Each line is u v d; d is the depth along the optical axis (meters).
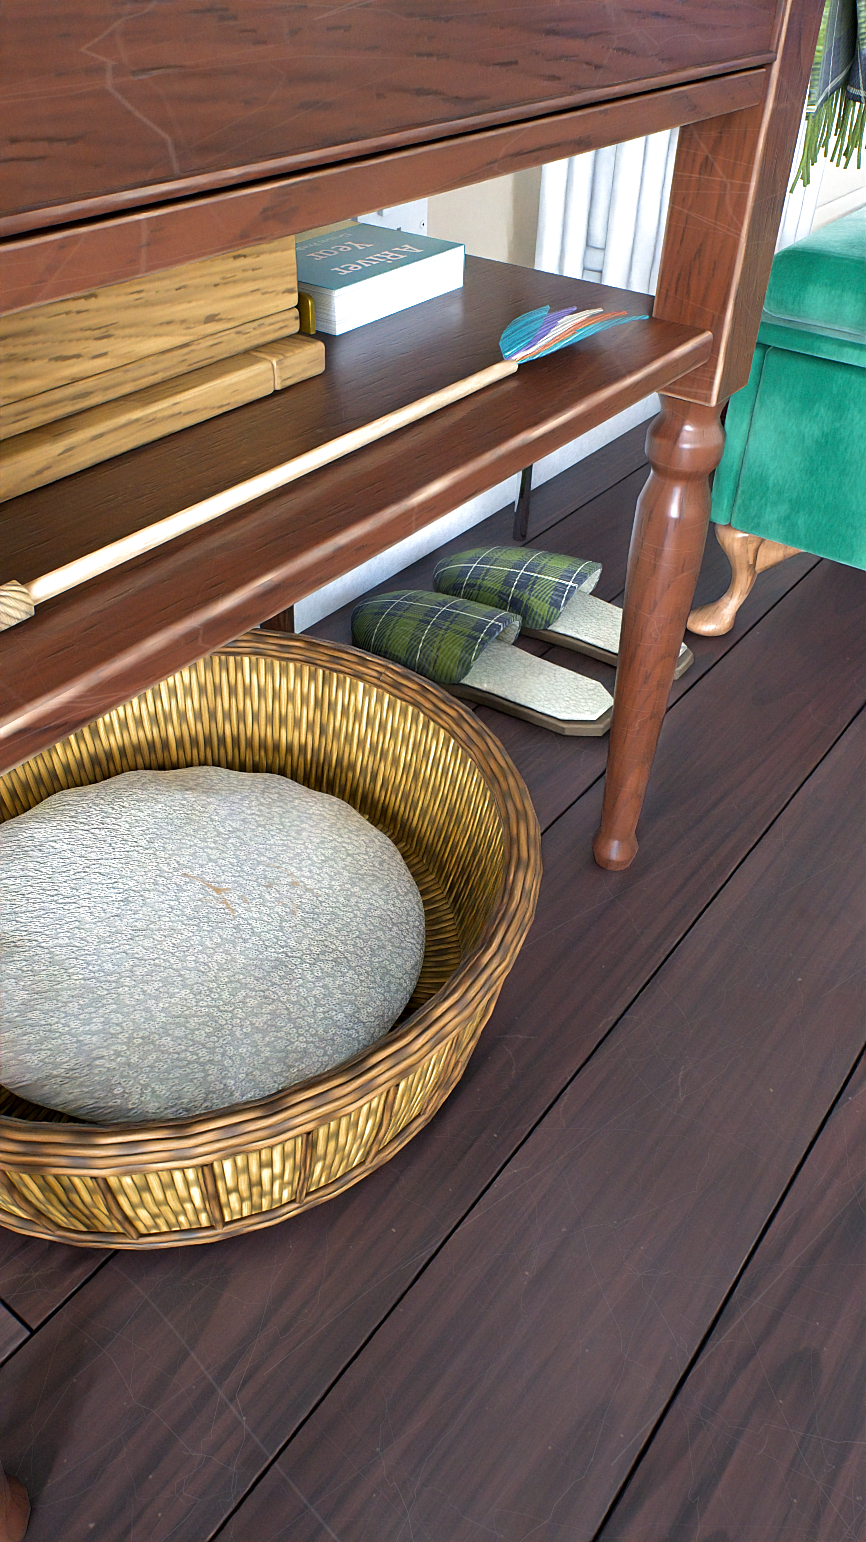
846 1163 0.608
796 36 0.468
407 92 0.302
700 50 0.416
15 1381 0.512
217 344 0.441
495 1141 0.614
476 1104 0.632
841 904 0.761
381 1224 0.575
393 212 0.877
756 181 0.493
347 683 0.764
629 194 0.975
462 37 0.310
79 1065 0.558
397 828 0.775
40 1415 0.501
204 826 0.678
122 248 0.252
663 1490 0.483
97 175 0.237
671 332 0.534
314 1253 0.562
